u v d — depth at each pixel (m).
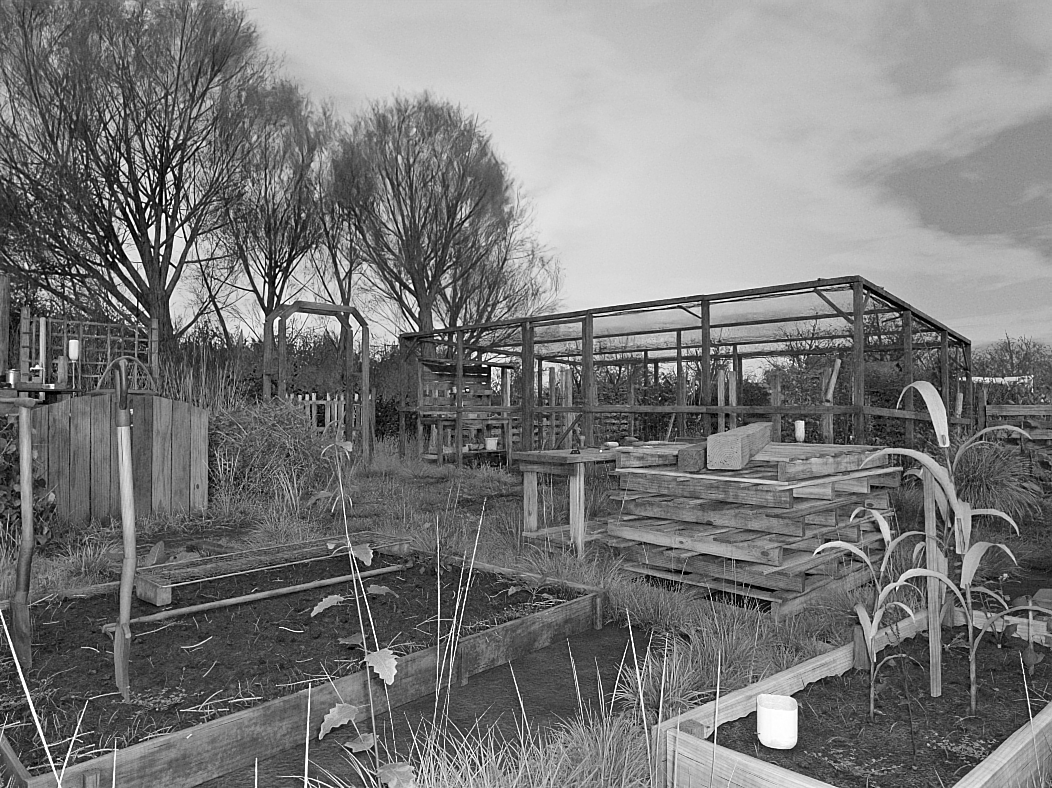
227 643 2.422
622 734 1.981
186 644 2.412
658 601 3.083
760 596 3.011
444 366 10.829
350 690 2.038
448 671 2.331
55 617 2.737
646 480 3.628
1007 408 8.754
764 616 2.875
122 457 2.003
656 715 2.045
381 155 28.677
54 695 1.975
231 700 1.923
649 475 3.506
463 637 2.406
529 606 2.753
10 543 3.948
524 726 2.035
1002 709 1.764
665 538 3.416
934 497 1.898
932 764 1.492
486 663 2.470
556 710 2.144
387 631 2.589
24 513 2.263
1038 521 5.317
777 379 7.523
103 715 1.864
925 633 2.251
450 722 2.061
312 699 1.943
